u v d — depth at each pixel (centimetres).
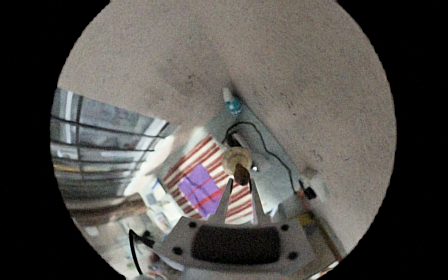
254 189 12.6
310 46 5.0
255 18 6.9
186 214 58.0
